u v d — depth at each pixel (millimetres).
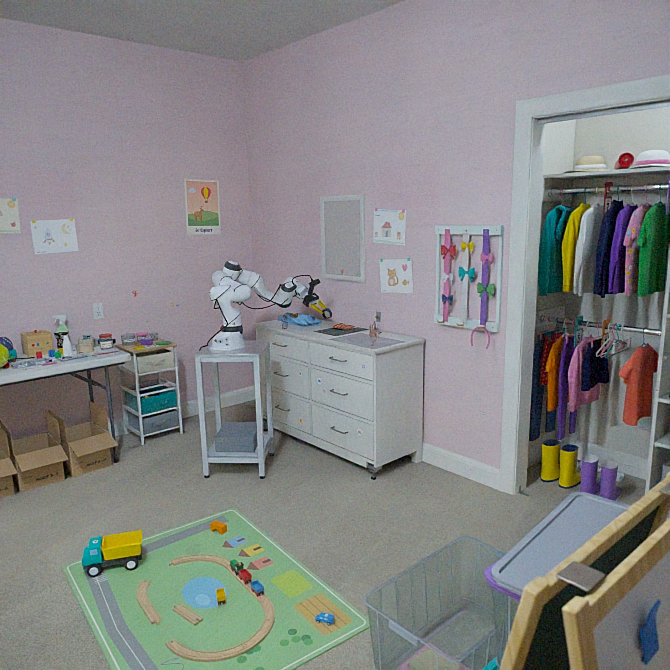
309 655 2141
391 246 3741
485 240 3174
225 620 2336
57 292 3951
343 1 3356
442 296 3438
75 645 2225
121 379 4303
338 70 3849
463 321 3367
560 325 3718
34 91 3685
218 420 3904
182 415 4705
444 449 3672
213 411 4864
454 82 3205
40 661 2148
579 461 3753
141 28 3759
